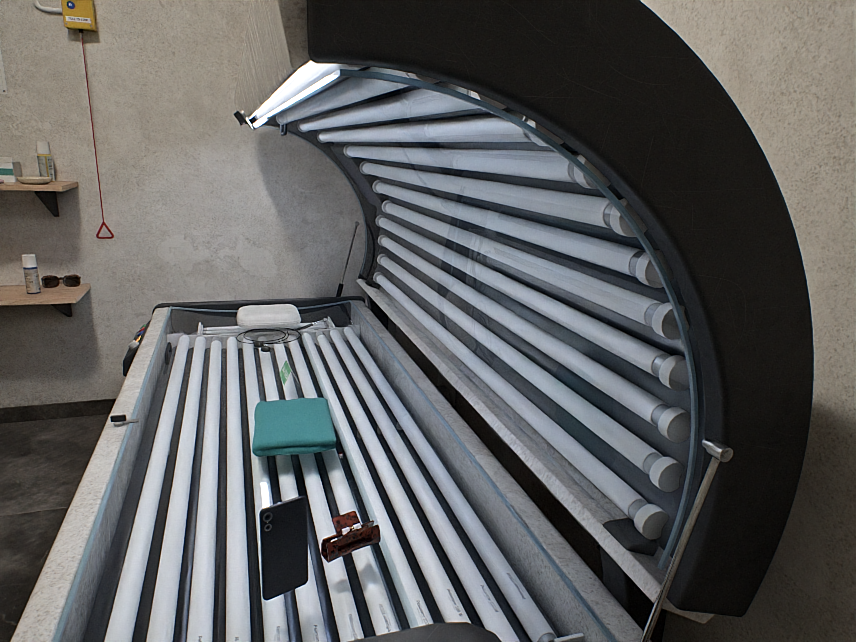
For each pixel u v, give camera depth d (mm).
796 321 731
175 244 2658
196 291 2737
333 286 2919
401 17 505
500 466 1355
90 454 2406
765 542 822
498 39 534
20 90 2349
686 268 668
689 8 1052
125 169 2524
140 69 2446
